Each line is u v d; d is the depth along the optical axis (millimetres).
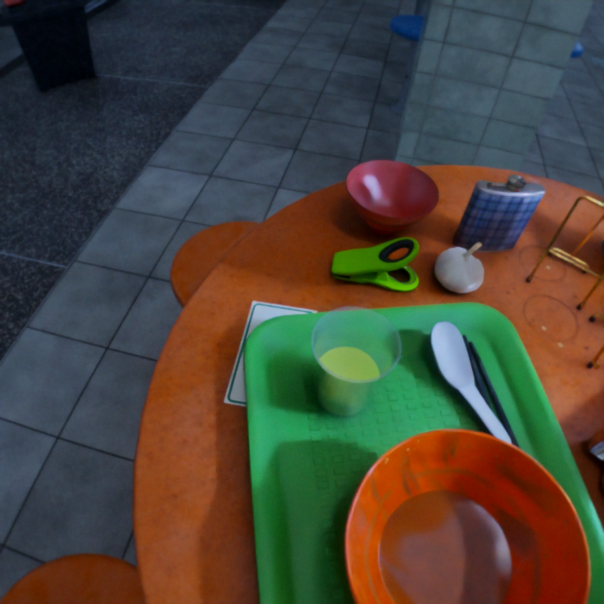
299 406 427
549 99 1229
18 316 1357
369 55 2744
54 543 966
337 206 622
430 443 343
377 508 337
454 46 1183
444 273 516
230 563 342
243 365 457
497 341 481
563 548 302
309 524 360
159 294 1447
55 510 1014
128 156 1914
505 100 1267
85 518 1010
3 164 1850
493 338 486
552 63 1148
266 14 3134
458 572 326
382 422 421
